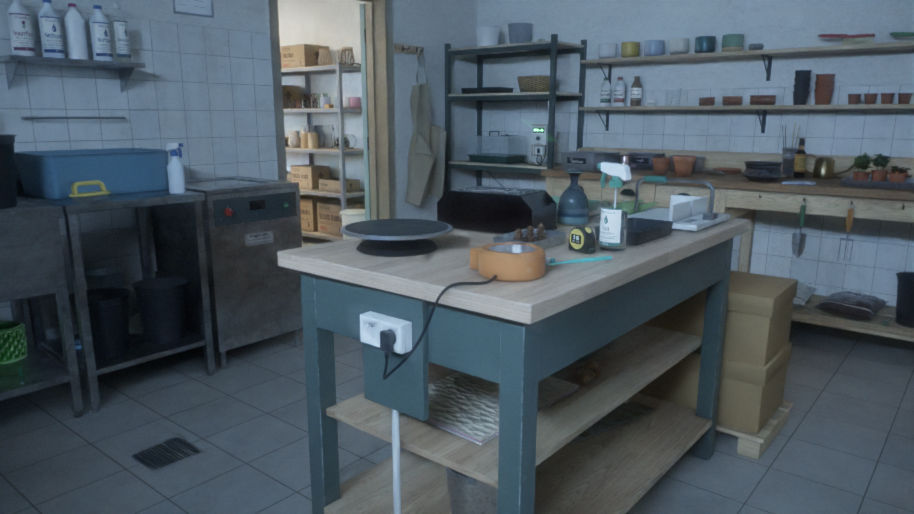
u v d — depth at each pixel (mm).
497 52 5214
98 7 3111
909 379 3234
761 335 2416
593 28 4788
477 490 1664
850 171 3897
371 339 1544
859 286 3986
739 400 2503
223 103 3783
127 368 3350
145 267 3506
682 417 2445
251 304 3392
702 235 1999
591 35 4807
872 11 3719
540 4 5026
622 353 2260
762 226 4279
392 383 1579
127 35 3213
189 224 3264
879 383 3182
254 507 2162
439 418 1739
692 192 3871
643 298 1779
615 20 4674
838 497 2226
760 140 4200
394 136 4867
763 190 3587
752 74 4168
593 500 1914
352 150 6153
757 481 2323
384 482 2006
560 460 2137
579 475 2048
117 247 3435
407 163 5022
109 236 3396
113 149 3307
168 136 3562
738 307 2444
